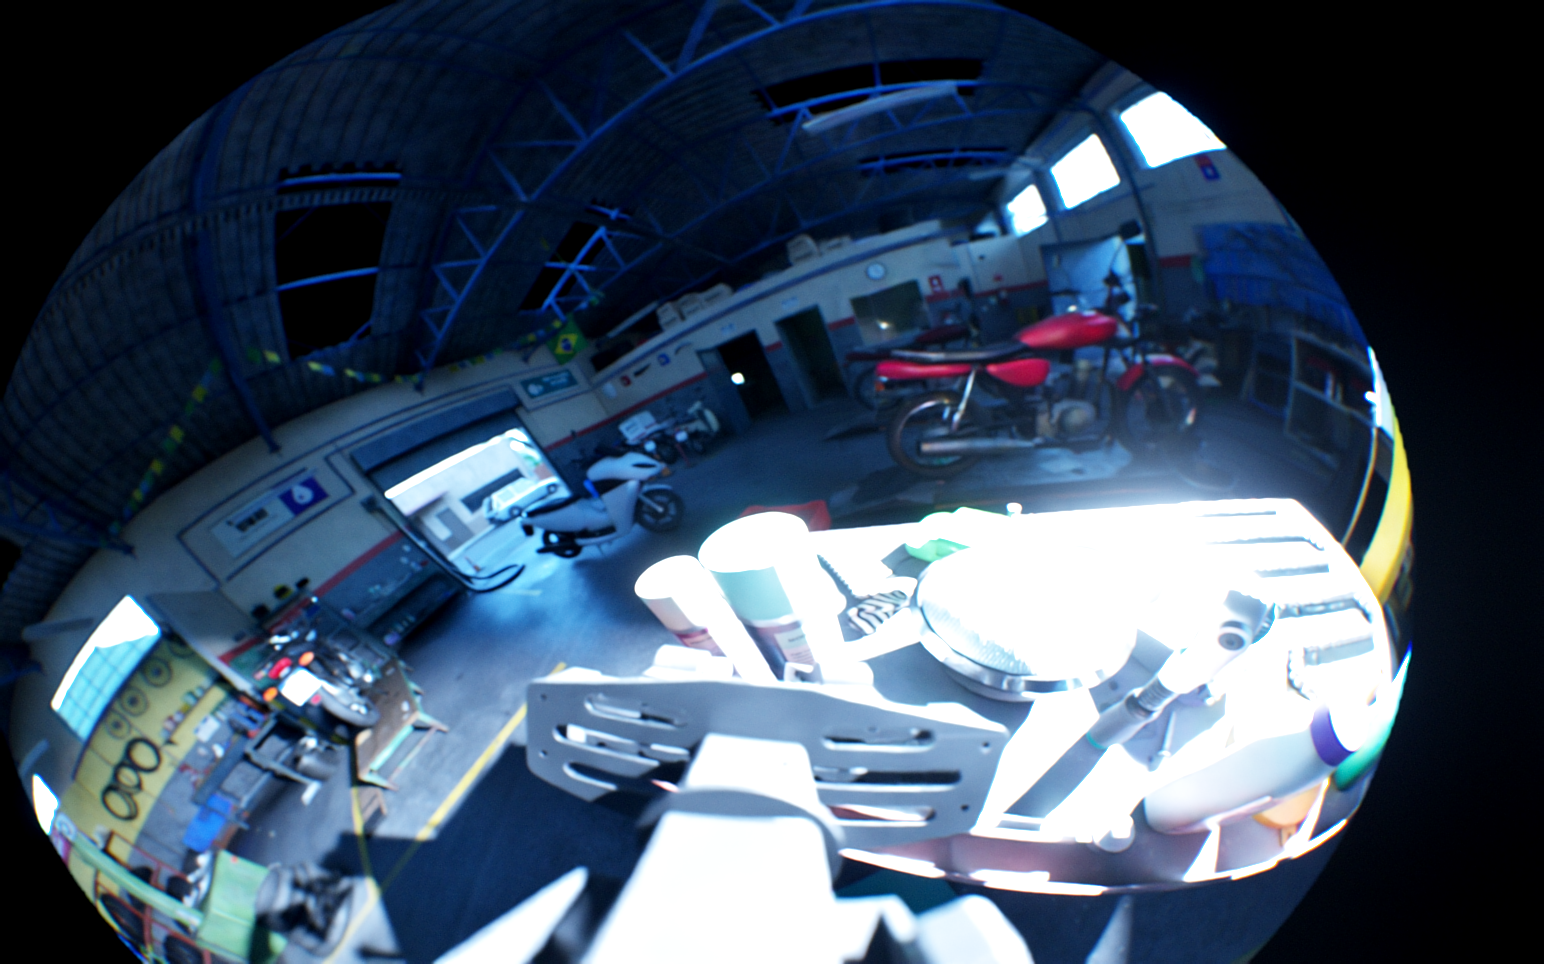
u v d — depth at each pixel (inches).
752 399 302.76
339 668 68.97
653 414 288.61
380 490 152.77
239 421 77.01
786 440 170.73
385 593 154.19
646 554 112.83
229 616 77.21
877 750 2.79
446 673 100.60
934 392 53.01
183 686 57.02
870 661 12.13
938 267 116.12
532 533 136.06
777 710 3.07
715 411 261.81
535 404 242.55
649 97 27.73
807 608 6.99
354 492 140.98
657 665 4.96
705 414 237.32
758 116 56.26
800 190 138.81
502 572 189.30
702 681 3.27
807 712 3.01
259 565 99.62
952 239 190.08
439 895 29.10
